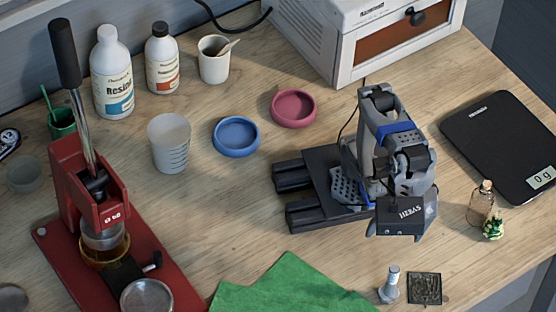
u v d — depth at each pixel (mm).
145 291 1748
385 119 1645
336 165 1906
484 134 1998
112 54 1887
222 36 2035
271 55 2114
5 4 1826
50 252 1811
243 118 1996
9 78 1957
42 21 1907
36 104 2019
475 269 1846
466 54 2139
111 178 1659
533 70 2830
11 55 1919
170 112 2020
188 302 1767
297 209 1860
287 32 2121
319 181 1884
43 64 1985
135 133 1988
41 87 1879
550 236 1892
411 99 2063
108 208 1652
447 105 2059
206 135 1992
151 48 1963
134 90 2048
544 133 2006
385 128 1630
